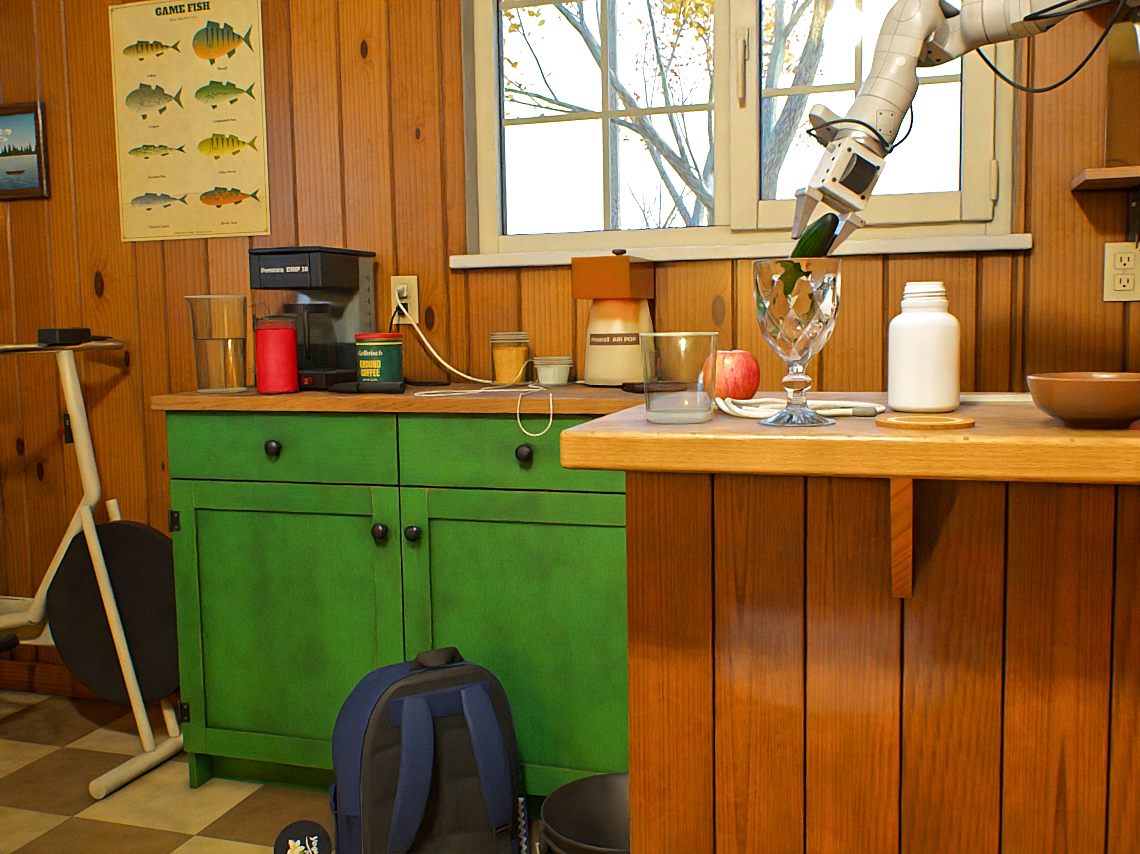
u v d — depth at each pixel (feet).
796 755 3.890
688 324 7.894
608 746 6.861
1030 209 7.134
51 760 8.477
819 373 7.661
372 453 7.152
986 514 3.617
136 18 9.065
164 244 9.212
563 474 6.757
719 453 3.302
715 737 3.979
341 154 8.633
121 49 9.142
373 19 8.427
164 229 9.169
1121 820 3.577
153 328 9.313
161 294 9.256
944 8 4.759
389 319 8.623
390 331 8.314
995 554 3.620
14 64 9.502
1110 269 6.998
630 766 4.088
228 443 7.485
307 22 8.602
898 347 3.816
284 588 7.486
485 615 7.039
